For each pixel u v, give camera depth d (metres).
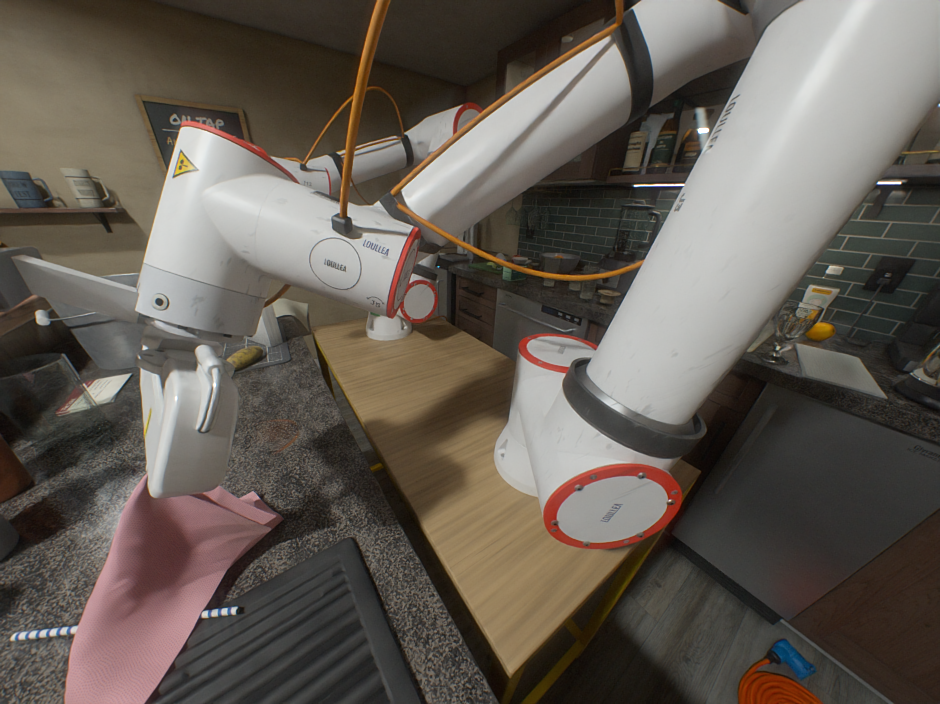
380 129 2.029
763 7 0.153
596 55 0.227
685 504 1.102
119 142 1.398
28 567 0.292
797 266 0.159
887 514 0.668
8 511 0.345
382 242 0.206
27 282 0.157
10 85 1.163
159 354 0.223
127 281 0.721
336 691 0.222
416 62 1.859
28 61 1.165
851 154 0.133
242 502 0.269
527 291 1.432
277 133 1.730
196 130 0.183
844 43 0.124
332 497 0.389
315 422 0.523
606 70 0.228
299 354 0.755
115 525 0.338
